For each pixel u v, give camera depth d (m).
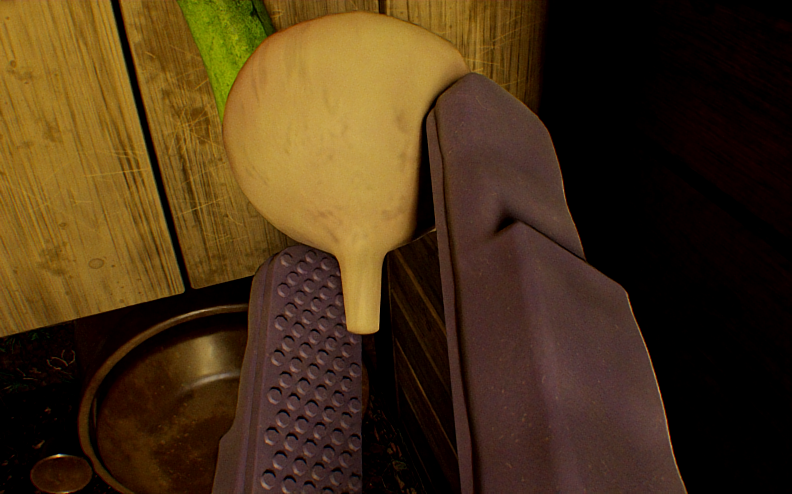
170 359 0.610
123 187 0.402
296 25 0.135
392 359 1.514
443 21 0.417
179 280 0.450
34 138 0.366
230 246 0.451
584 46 0.463
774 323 0.403
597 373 0.081
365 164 0.127
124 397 0.613
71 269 0.417
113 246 0.420
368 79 0.125
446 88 0.133
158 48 0.366
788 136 0.360
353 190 0.130
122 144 0.387
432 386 1.238
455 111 0.114
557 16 0.443
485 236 0.094
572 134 0.501
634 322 0.097
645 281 0.529
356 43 0.127
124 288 0.438
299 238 0.146
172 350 0.610
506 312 0.084
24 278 0.408
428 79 0.130
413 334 1.284
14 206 0.382
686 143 0.445
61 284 0.420
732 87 0.392
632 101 0.491
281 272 0.148
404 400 1.508
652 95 0.467
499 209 0.098
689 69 0.425
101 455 0.680
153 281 0.443
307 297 0.149
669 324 0.529
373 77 0.126
